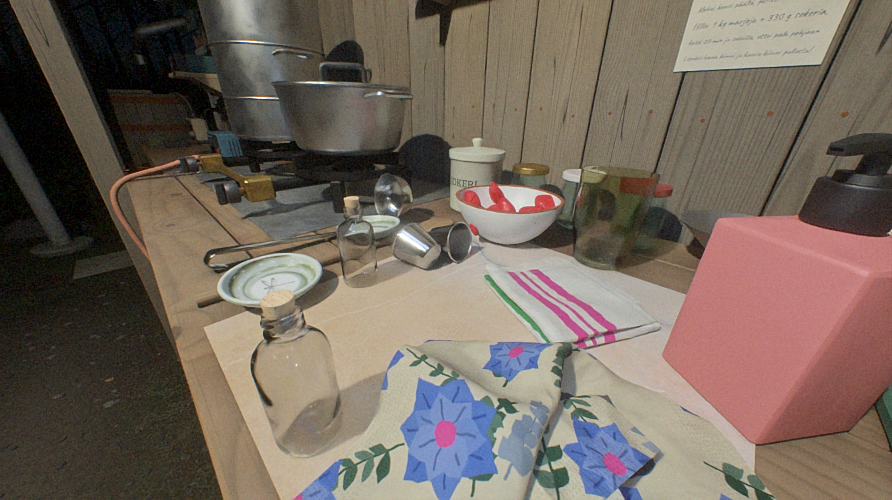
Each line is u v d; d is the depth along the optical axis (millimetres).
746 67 398
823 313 153
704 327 216
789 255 166
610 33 490
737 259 192
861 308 146
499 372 217
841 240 159
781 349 171
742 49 396
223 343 262
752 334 186
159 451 998
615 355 258
